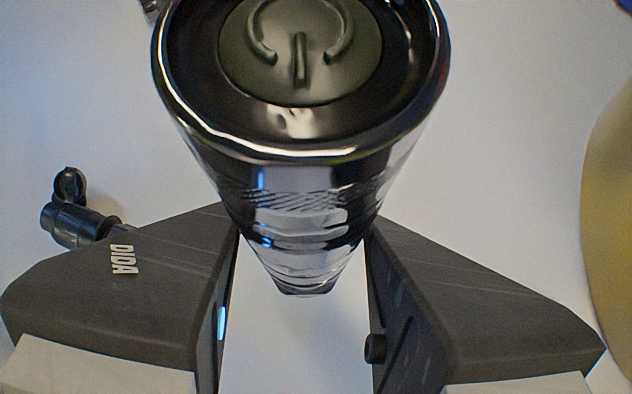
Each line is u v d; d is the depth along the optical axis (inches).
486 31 11.20
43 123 10.91
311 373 8.45
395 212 9.53
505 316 2.06
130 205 9.88
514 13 11.46
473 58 10.87
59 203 9.49
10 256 9.56
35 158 10.53
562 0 11.72
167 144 10.38
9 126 11.01
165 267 2.19
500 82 10.58
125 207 9.87
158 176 10.10
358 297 8.95
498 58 10.86
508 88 10.51
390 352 2.59
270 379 8.44
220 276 2.36
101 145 10.50
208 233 2.85
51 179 10.26
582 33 11.21
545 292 8.69
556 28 11.26
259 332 8.79
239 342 8.73
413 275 2.55
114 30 11.92
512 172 9.71
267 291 9.08
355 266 9.18
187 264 2.28
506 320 2.01
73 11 12.50
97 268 2.01
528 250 9.06
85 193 10.06
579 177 9.58
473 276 2.63
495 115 10.25
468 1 11.62
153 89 10.98
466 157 9.89
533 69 10.71
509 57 10.86
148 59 11.37
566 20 11.39
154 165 10.21
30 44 12.18
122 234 2.56
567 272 8.80
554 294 8.66
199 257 2.41
